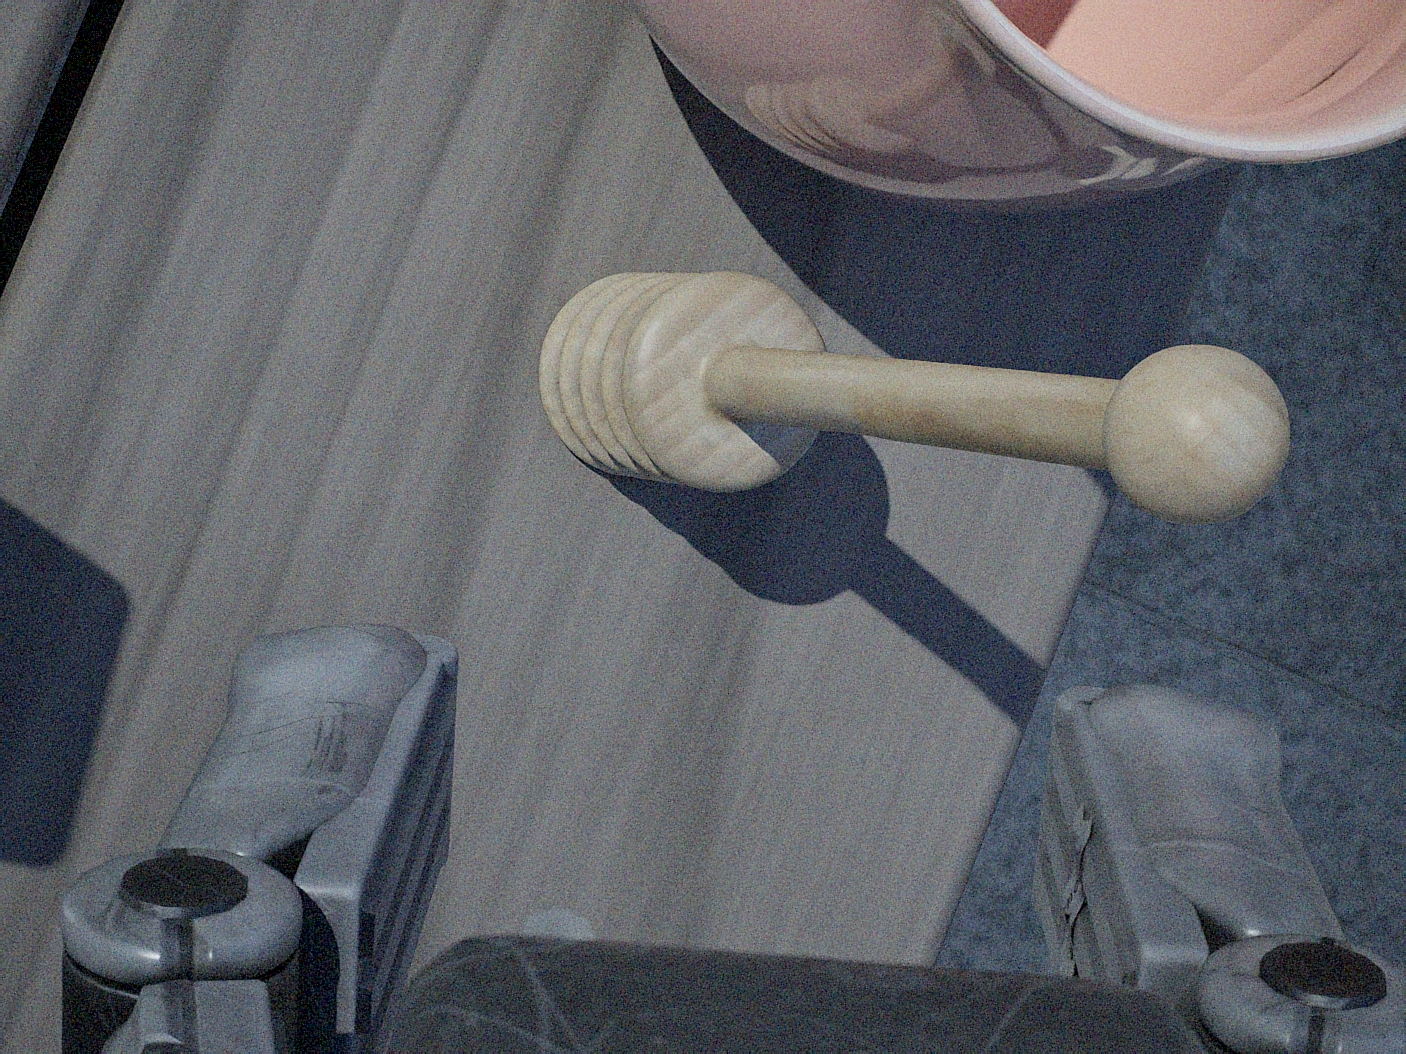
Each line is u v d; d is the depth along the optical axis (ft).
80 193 0.911
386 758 0.557
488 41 0.953
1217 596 4.379
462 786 0.970
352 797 0.539
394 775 0.550
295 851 0.522
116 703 0.925
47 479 0.912
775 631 1.007
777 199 0.995
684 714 0.997
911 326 1.017
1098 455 0.687
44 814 0.920
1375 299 4.442
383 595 0.955
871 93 0.819
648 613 0.989
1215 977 0.492
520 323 0.965
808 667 1.013
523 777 0.977
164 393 0.923
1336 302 4.416
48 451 0.911
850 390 0.803
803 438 0.913
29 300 0.908
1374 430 4.459
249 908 0.489
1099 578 4.303
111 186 0.912
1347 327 4.427
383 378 0.949
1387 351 4.457
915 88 0.808
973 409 0.738
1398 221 4.446
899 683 1.026
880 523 1.019
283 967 0.491
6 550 0.909
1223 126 0.775
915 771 1.031
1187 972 0.507
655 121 0.977
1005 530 1.037
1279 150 0.772
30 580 0.912
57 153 0.934
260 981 0.474
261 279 0.932
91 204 0.911
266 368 0.935
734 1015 0.266
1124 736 0.584
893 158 0.849
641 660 0.990
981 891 4.271
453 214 0.953
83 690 0.921
